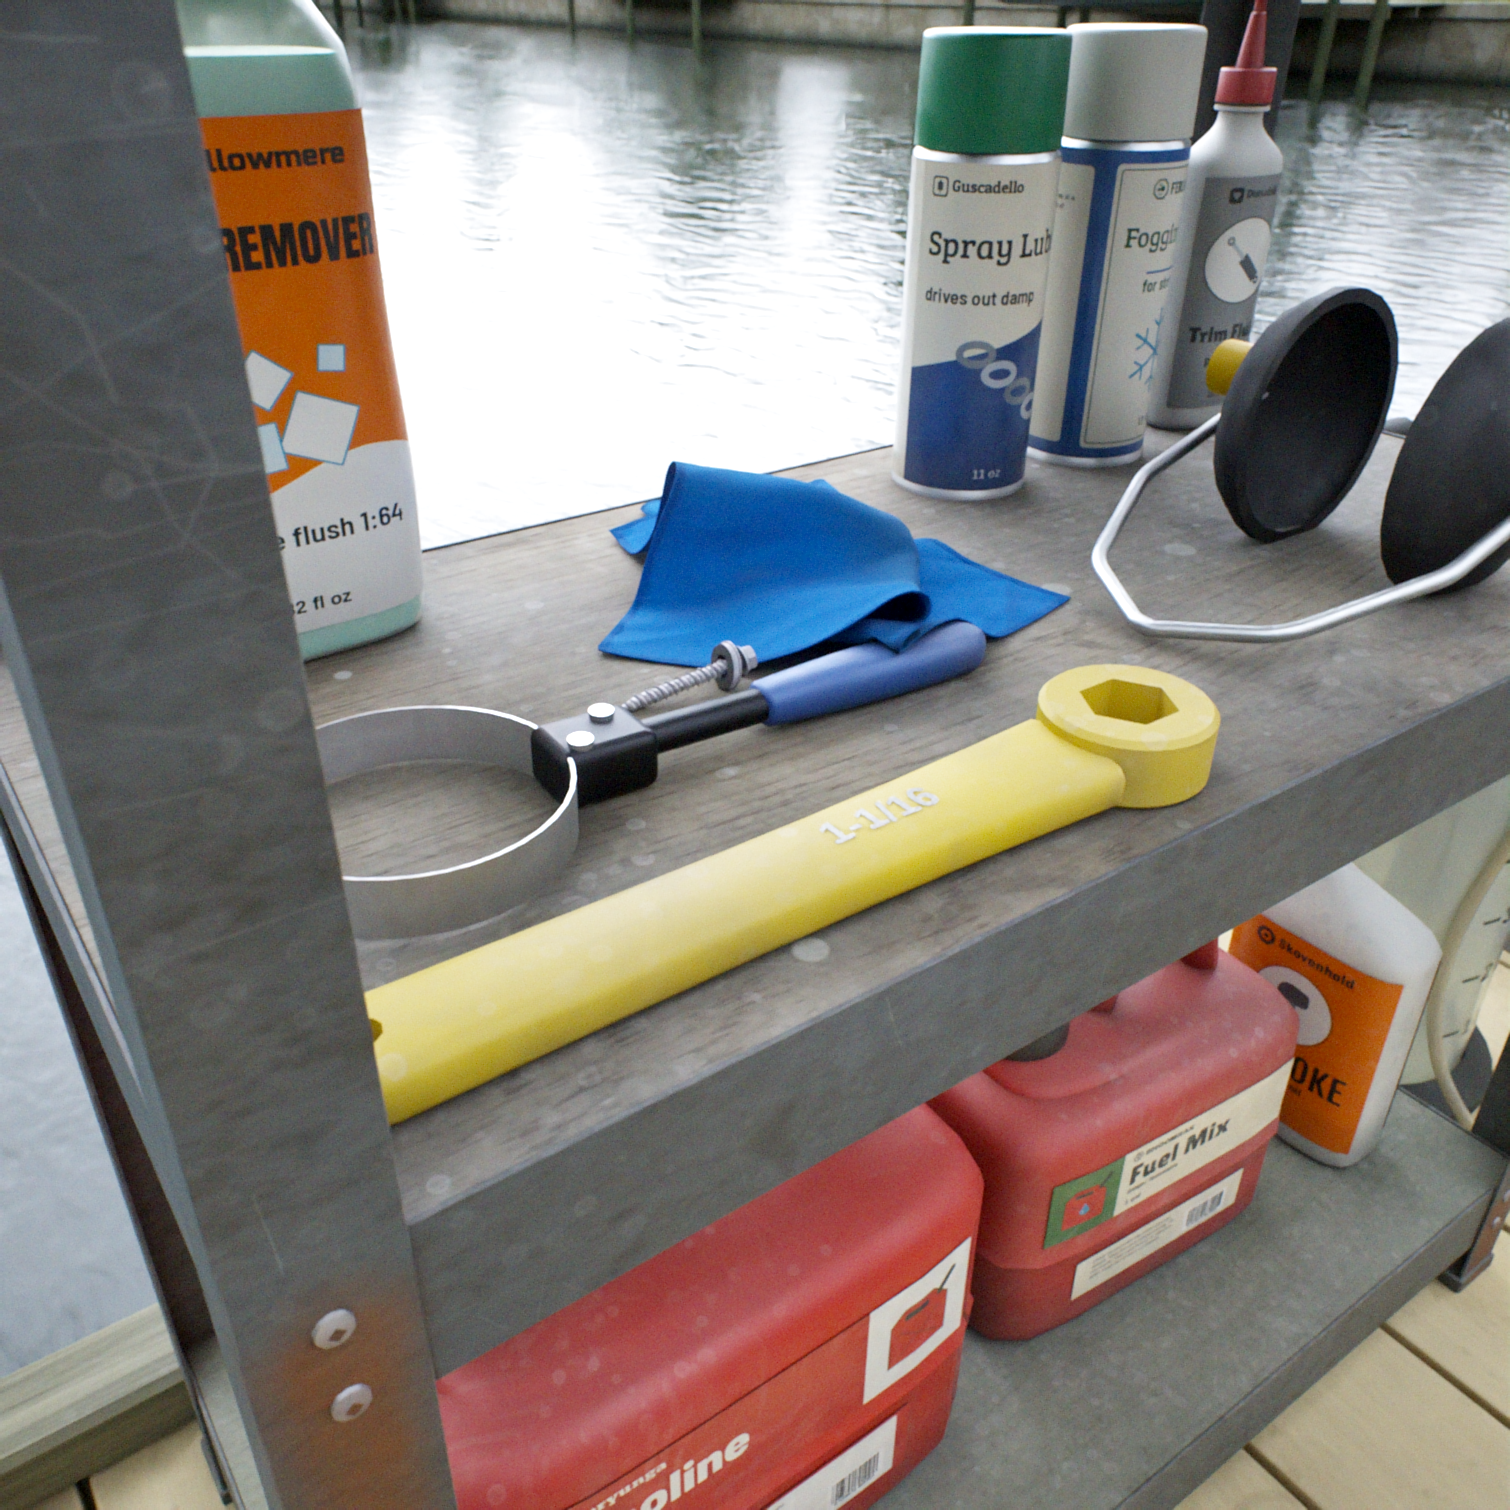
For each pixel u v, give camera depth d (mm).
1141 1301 730
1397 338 592
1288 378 609
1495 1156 823
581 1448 469
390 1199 261
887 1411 589
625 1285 510
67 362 167
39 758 216
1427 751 469
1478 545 492
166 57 159
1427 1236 770
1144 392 686
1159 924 406
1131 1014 692
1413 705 469
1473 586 561
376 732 420
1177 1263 752
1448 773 489
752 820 402
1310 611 538
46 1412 719
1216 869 413
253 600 193
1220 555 590
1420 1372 795
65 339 166
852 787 418
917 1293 557
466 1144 290
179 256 169
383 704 464
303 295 433
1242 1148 726
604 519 624
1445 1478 740
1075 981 391
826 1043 329
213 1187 234
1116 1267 706
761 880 344
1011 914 362
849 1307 530
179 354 174
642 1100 301
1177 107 614
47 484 171
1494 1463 748
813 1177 559
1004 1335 695
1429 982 751
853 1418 571
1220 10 735
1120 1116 648
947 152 579
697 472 525
